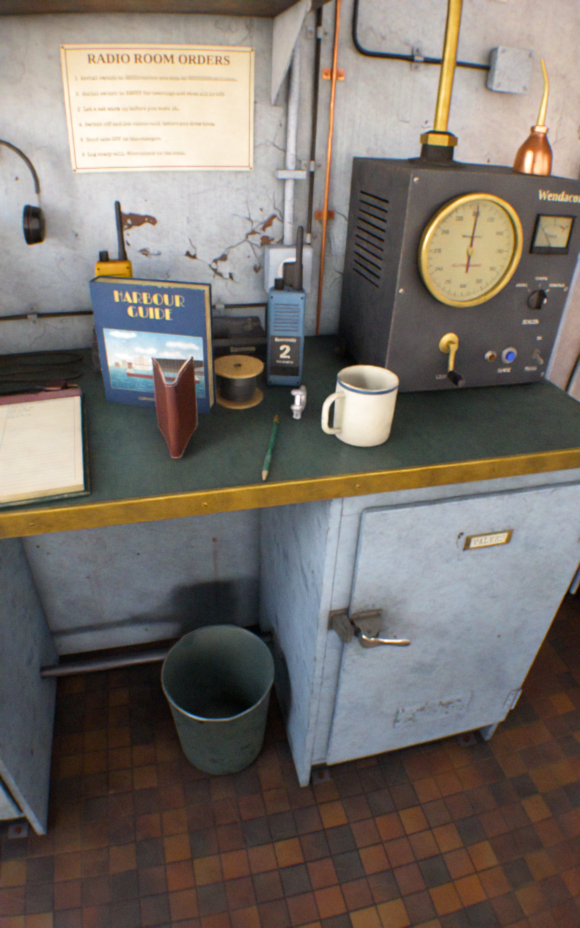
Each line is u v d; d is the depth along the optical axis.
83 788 1.138
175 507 0.646
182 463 0.699
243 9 0.733
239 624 1.536
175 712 1.083
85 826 1.070
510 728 1.297
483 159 1.001
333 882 1.003
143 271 0.969
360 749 1.106
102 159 0.853
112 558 1.301
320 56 0.838
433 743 1.264
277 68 0.808
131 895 0.964
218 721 1.027
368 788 1.170
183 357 0.771
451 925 0.934
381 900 0.975
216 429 0.776
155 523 1.276
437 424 0.812
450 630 0.946
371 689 0.987
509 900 0.968
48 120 0.805
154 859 1.025
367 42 0.849
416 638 0.933
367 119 0.918
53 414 0.768
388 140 0.945
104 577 1.326
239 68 0.827
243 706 1.328
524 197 0.750
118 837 1.056
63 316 0.964
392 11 0.830
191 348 0.762
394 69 0.881
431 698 1.060
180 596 1.422
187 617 1.471
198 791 1.151
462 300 0.805
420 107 0.925
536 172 0.792
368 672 0.954
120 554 1.300
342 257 1.042
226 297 1.031
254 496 0.665
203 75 0.821
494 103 0.947
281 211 0.970
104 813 1.096
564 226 0.788
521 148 0.795
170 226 0.939
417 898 0.978
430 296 0.800
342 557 0.800
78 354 0.978
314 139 0.904
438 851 1.055
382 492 0.713
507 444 0.770
